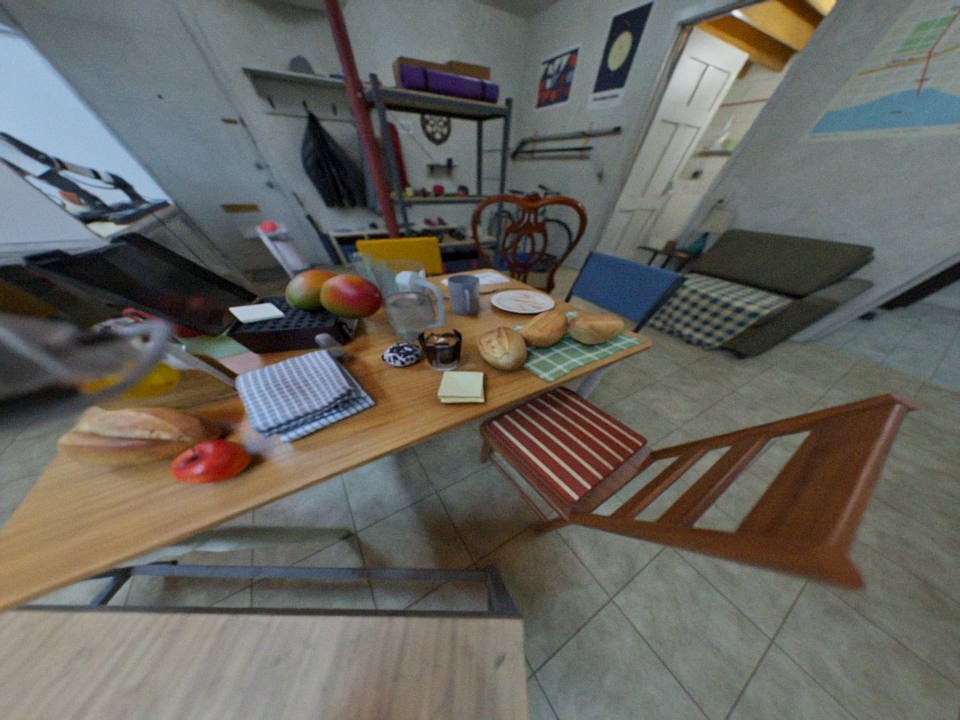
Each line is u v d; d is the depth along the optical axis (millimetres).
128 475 309
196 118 1901
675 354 1700
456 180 3057
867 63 1217
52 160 1082
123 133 1811
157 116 1821
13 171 674
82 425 292
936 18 1065
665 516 316
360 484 943
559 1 2049
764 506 236
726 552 212
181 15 1593
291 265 2366
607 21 1881
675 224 3681
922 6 1075
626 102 2015
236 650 280
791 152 1509
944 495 968
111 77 1640
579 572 750
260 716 247
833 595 724
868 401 303
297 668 271
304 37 1850
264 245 2680
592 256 991
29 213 732
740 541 203
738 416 1266
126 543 254
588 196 2623
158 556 328
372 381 459
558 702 564
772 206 1666
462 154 2878
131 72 1656
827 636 658
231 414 389
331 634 292
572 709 557
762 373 1556
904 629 672
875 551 814
